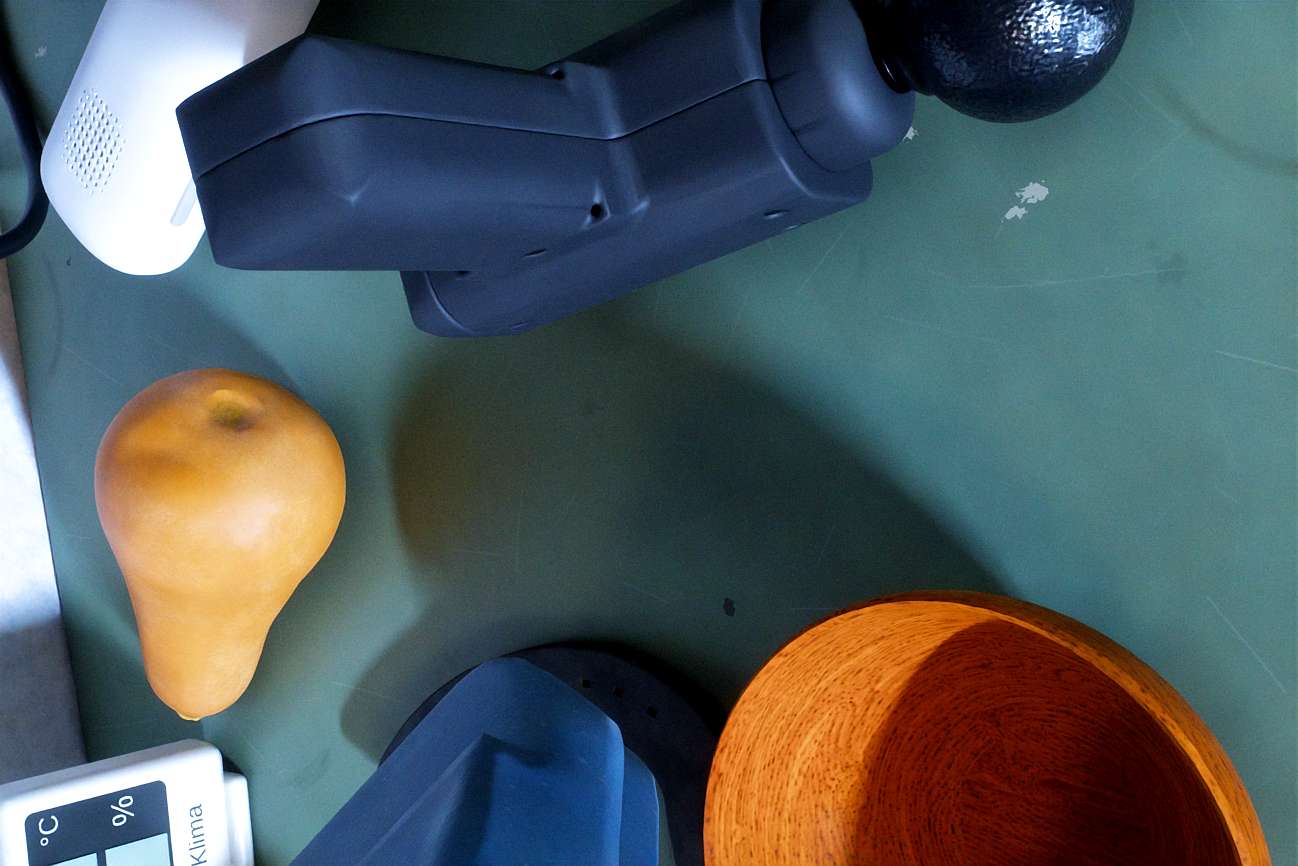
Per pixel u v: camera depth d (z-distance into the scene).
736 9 0.349
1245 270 0.345
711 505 0.429
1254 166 0.342
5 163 0.593
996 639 0.359
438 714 0.111
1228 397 0.350
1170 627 0.362
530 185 0.336
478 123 0.325
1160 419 0.359
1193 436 0.355
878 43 0.349
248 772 0.549
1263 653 0.351
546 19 0.444
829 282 0.402
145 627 0.504
